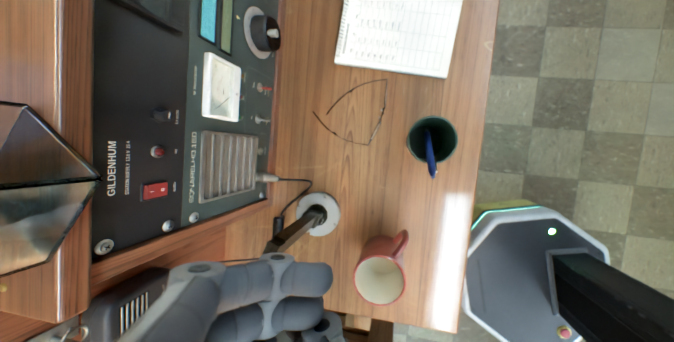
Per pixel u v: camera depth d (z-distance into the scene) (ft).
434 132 1.341
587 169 3.449
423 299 1.420
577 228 2.752
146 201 0.749
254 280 0.287
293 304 0.336
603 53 3.337
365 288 1.228
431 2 1.288
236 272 0.278
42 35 0.490
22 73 0.503
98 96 0.604
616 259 3.461
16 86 0.508
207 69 0.910
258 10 1.185
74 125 0.524
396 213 1.414
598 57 3.349
